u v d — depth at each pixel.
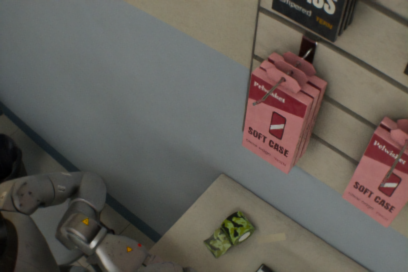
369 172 0.675
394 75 0.594
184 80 0.988
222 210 1.077
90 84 1.325
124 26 1.001
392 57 0.577
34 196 0.844
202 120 1.047
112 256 0.826
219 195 1.099
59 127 1.801
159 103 1.127
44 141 2.109
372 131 0.692
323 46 0.649
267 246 1.025
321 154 0.815
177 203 1.482
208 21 0.810
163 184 1.453
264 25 0.701
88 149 1.728
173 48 0.936
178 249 1.019
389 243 0.877
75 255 1.411
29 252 0.778
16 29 1.446
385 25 0.552
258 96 0.701
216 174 1.174
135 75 1.114
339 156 0.785
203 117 1.036
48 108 1.742
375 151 0.638
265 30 0.706
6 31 1.524
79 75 1.336
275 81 0.665
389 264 0.923
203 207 1.081
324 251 1.016
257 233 1.043
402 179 0.633
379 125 0.634
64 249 1.411
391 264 0.918
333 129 0.751
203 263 1.001
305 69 0.670
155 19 0.909
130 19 0.967
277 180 1.005
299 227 1.052
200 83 0.956
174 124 1.146
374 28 0.567
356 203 0.744
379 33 0.567
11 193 0.812
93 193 0.955
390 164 0.632
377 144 0.627
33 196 0.841
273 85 0.662
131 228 1.999
